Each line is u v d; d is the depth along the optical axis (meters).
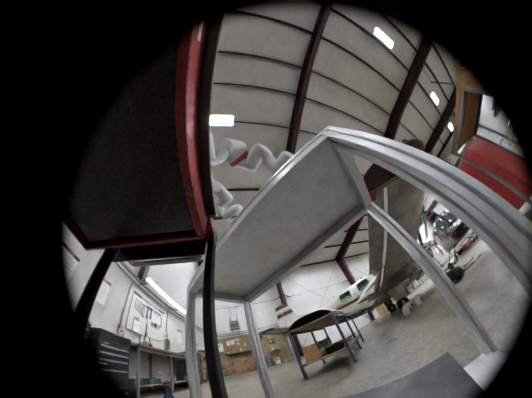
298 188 0.437
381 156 0.196
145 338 1.600
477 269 1.080
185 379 1.933
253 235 0.506
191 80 0.111
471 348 0.281
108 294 1.084
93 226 0.140
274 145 5.476
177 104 0.118
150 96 0.088
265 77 3.422
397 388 0.193
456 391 0.076
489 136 4.343
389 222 0.481
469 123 0.485
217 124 3.742
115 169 0.122
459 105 0.376
